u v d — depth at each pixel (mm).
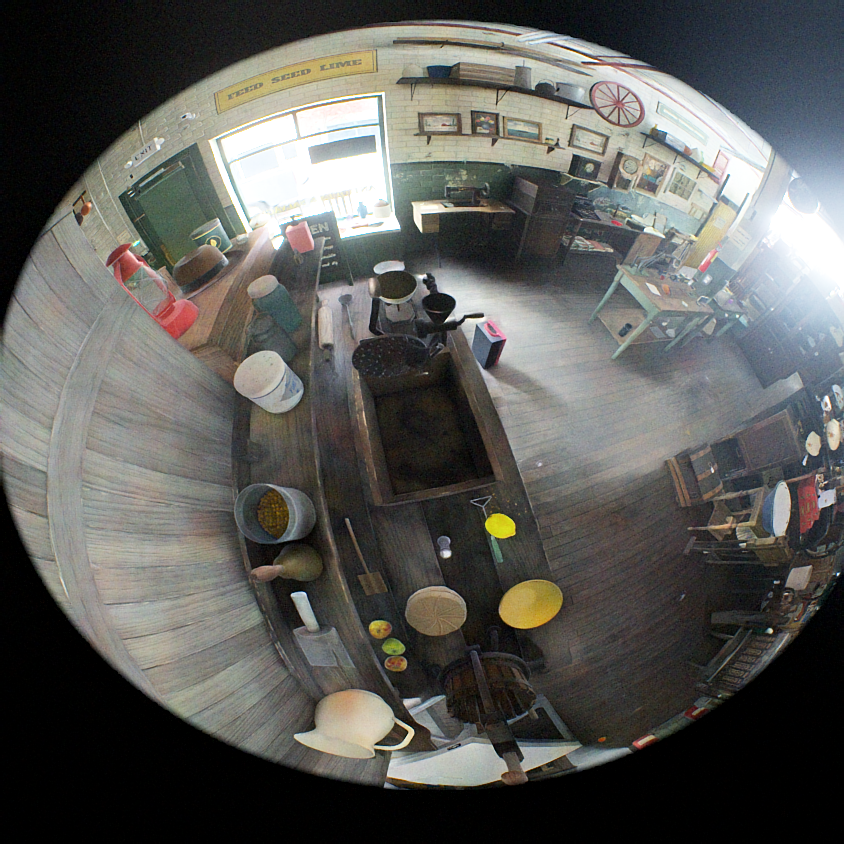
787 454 760
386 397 924
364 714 150
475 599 632
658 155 1133
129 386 220
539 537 722
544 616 545
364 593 635
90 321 127
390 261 1084
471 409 682
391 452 836
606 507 1470
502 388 1862
